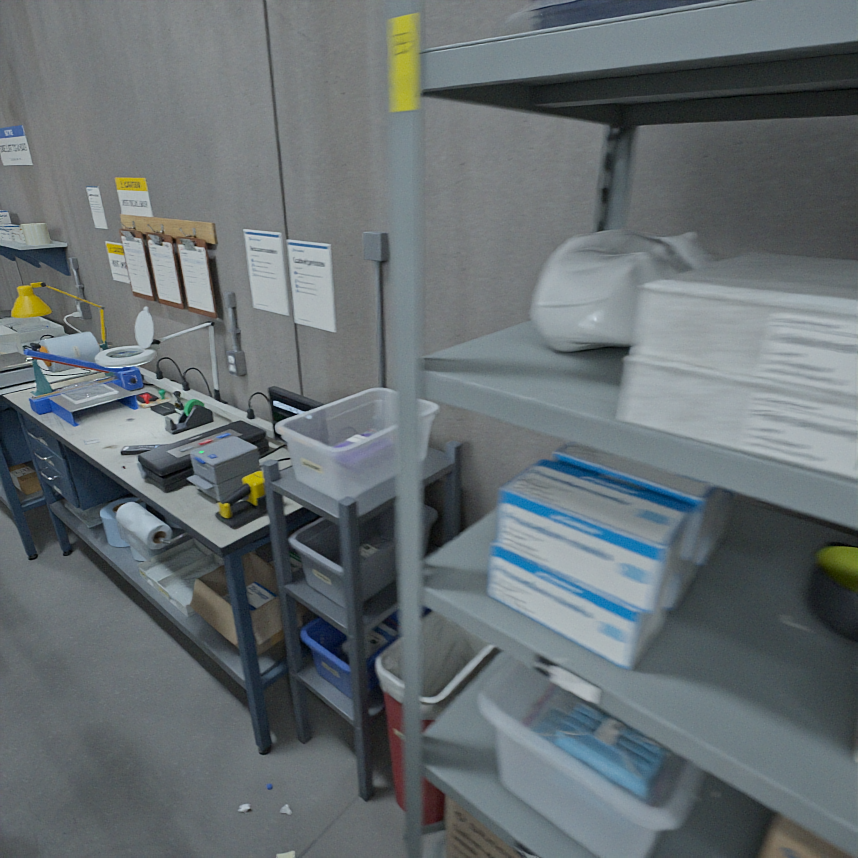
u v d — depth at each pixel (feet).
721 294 1.422
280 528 5.399
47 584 9.129
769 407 1.418
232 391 8.500
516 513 2.204
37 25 8.816
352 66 5.210
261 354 7.681
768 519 3.028
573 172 4.220
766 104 2.538
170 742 6.602
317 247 6.271
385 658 5.258
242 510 5.560
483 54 1.580
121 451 6.761
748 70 1.843
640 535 1.919
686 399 1.543
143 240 8.800
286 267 6.748
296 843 5.611
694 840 2.662
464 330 5.337
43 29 8.733
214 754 6.468
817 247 3.423
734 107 2.616
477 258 4.995
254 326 7.577
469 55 1.607
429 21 4.581
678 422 1.576
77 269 10.836
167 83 7.118
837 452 1.358
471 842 3.365
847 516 1.361
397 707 5.191
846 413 1.322
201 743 6.592
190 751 6.500
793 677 2.073
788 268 1.820
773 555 2.740
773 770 1.748
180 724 6.818
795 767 1.757
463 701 3.359
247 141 6.484
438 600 2.484
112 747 6.541
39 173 10.562
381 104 5.136
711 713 1.932
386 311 5.915
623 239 2.419
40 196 10.875
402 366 2.150
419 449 2.236
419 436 2.213
